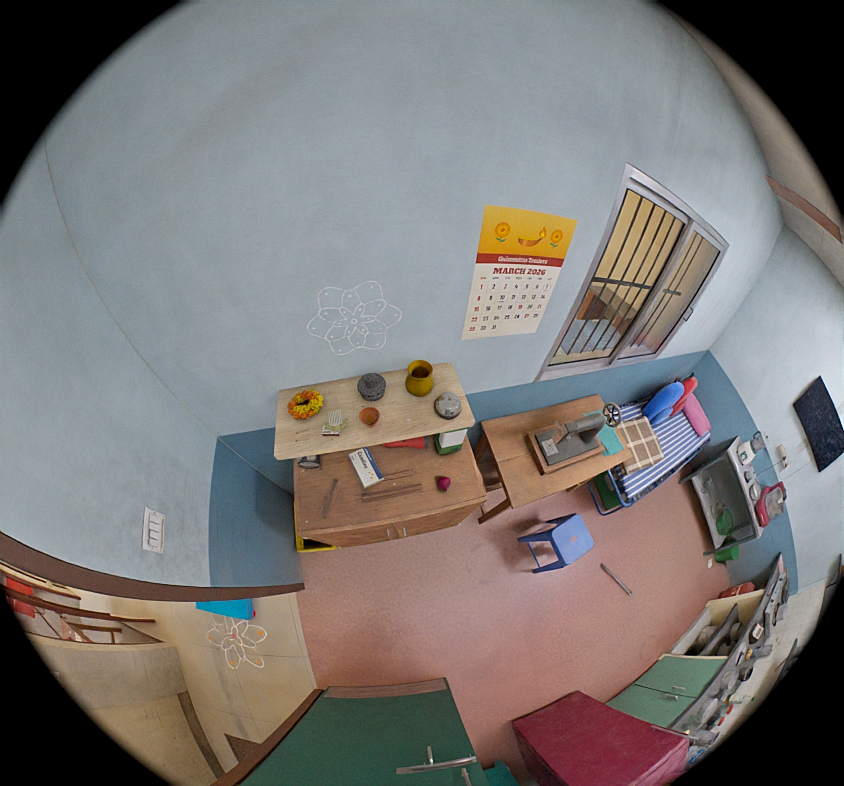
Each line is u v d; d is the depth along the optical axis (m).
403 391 0.841
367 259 0.553
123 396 0.427
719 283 0.801
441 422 0.779
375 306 0.669
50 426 0.151
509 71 0.217
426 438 1.094
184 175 0.245
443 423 0.777
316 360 0.770
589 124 0.299
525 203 0.493
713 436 1.597
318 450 0.714
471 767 0.223
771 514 0.590
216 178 0.288
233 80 0.134
